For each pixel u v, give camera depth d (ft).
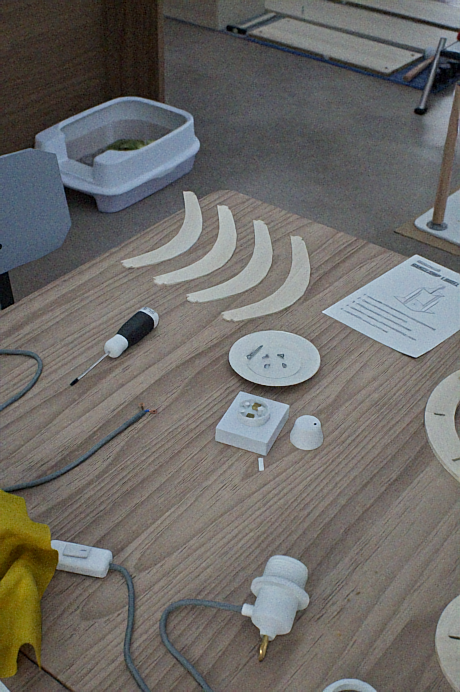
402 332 4.087
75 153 10.777
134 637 2.826
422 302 4.274
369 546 3.128
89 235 9.592
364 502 3.285
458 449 3.480
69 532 3.147
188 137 10.489
